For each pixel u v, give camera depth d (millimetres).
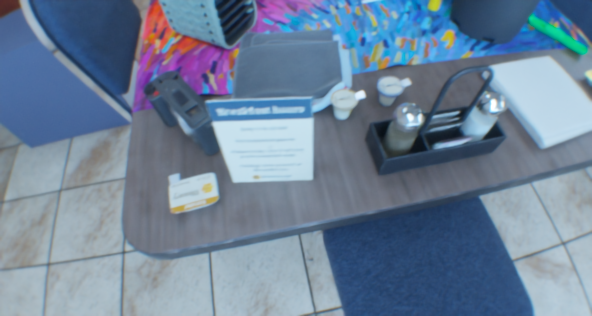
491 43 501
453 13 518
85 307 968
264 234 342
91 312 960
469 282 561
